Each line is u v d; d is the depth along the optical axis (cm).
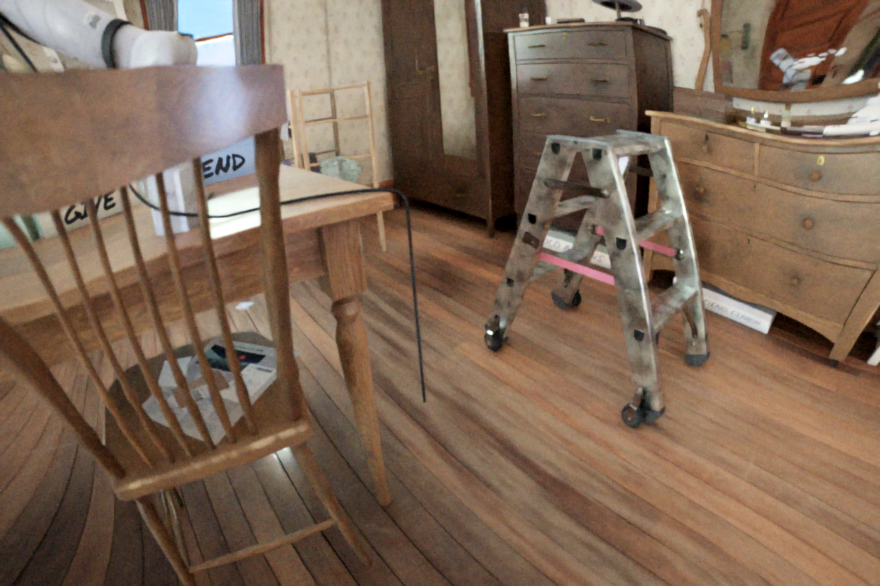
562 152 115.2
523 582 76.7
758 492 82.6
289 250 68.4
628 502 92.4
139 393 70.4
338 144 278.1
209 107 36.5
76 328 49.7
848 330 113.2
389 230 303.3
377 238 289.2
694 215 163.4
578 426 121.1
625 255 109.1
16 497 93.2
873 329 138.2
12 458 106.0
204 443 59.5
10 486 96.7
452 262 242.5
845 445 91.2
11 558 79.5
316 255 71.4
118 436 58.3
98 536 81.5
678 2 166.5
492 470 109.3
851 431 95.2
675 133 158.4
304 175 92.5
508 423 125.7
